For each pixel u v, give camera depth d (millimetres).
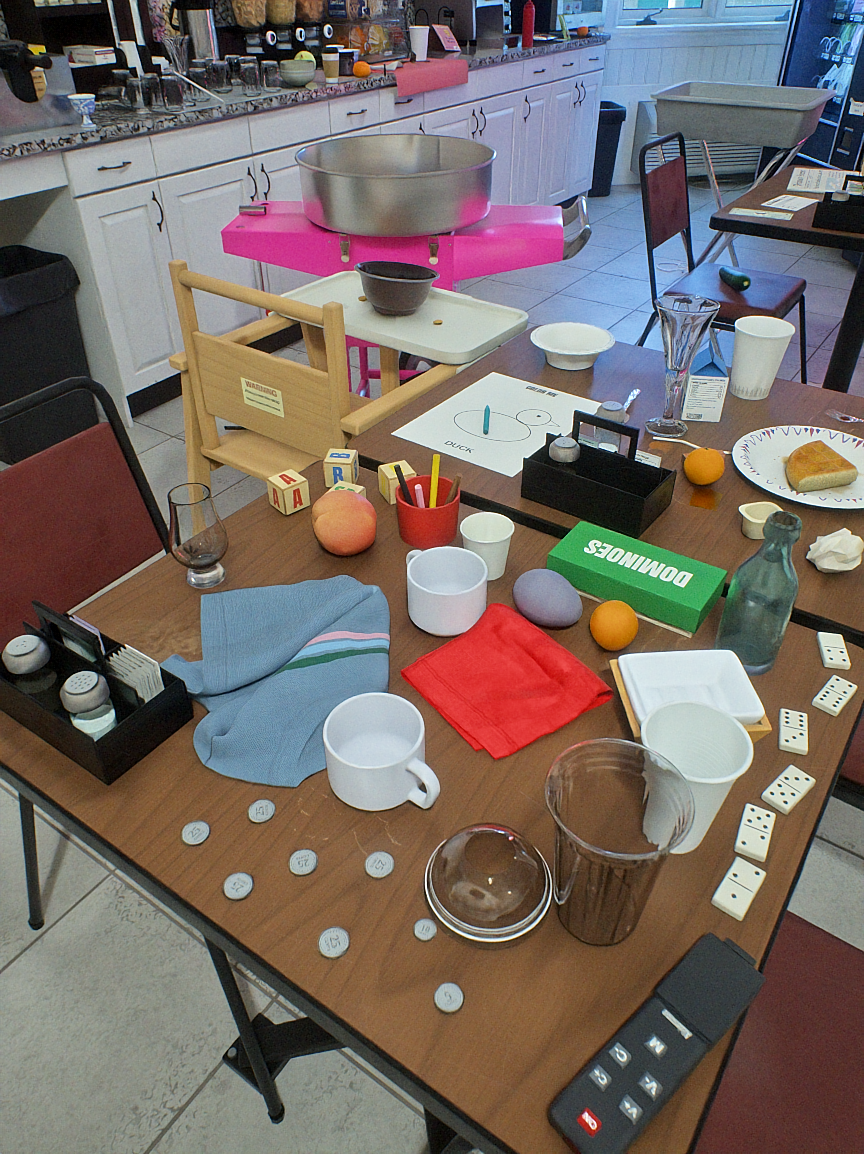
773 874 663
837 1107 788
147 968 1369
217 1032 1288
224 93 2925
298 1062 1253
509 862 674
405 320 1660
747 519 1021
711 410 1271
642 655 794
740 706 759
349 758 749
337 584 951
